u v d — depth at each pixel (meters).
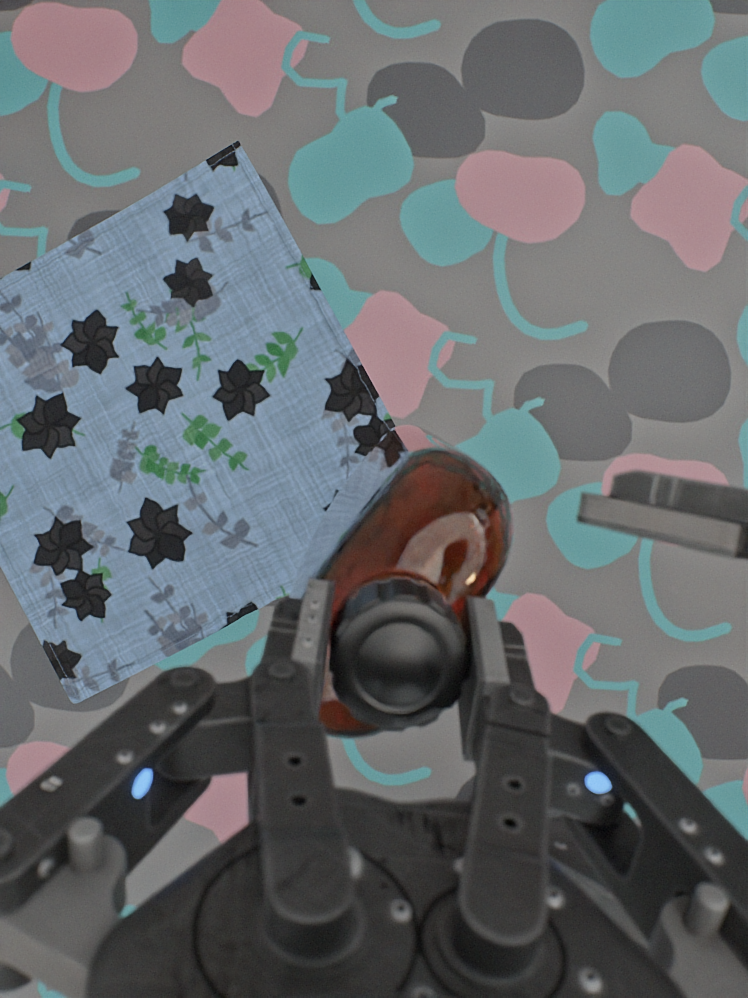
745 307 0.605
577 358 0.608
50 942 0.118
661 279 0.606
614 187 0.605
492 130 0.605
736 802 0.613
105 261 0.610
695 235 0.605
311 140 0.607
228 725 0.163
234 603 0.613
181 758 0.163
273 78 0.606
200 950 0.113
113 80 0.608
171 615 0.614
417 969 0.113
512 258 0.607
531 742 0.158
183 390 0.611
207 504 0.612
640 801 0.148
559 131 0.604
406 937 0.118
